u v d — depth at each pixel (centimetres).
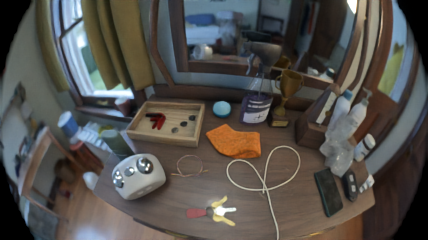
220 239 20.9
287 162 34.4
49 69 40.6
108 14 27.8
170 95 55.4
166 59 49.3
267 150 37.7
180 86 51.8
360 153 27.9
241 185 30.5
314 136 34.3
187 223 23.5
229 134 40.6
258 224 23.0
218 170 33.6
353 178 24.4
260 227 22.4
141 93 59.8
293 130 43.2
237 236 21.3
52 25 25.6
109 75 47.5
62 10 26.2
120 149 28.2
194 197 28.2
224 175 32.5
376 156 65.5
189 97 54.8
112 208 82.7
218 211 25.7
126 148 29.1
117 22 28.7
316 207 23.3
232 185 30.5
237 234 21.7
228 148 36.7
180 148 38.4
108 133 26.0
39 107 56.0
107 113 73.3
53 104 79.5
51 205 46.8
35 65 37.5
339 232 54.7
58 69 45.2
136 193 22.3
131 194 20.9
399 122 34.3
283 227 21.5
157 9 29.4
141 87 49.5
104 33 30.9
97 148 74.9
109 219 73.7
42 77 54.2
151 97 57.0
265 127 44.4
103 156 87.1
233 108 51.4
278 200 26.8
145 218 23.1
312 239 61.4
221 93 51.3
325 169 30.0
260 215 24.6
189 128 42.7
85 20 25.1
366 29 16.5
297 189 28.1
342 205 20.3
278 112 42.0
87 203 77.2
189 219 24.2
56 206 52.8
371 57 26.4
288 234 19.9
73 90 69.9
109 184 27.7
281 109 41.6
